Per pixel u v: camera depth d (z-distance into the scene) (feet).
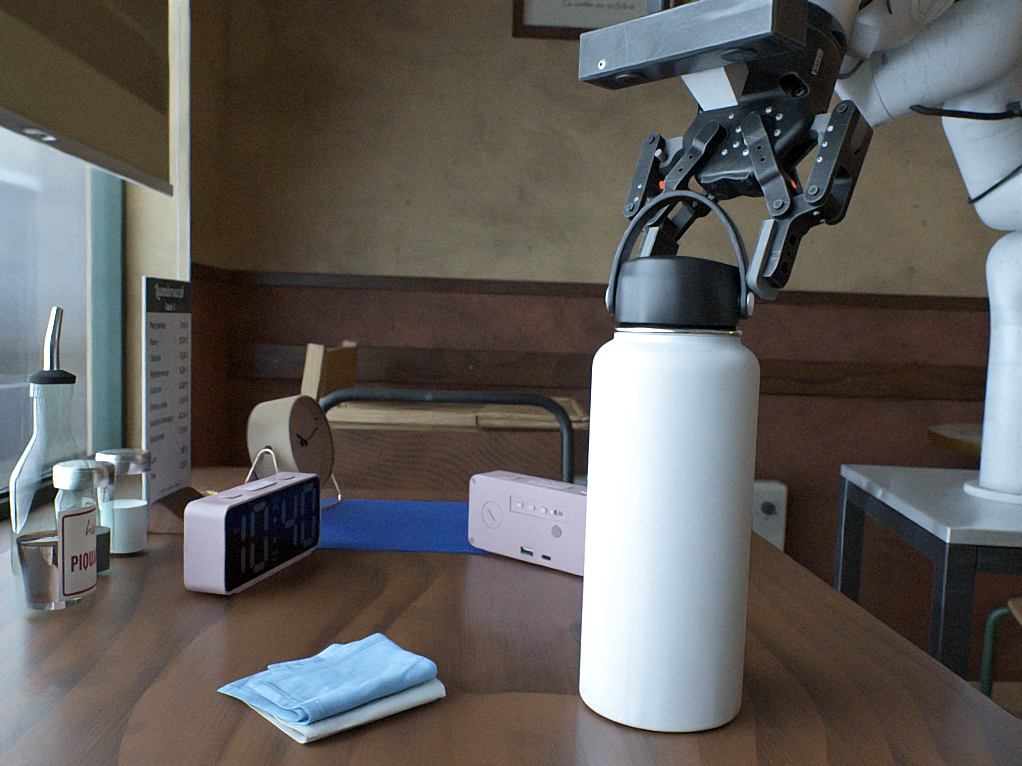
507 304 7.047
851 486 3.978
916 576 7.401
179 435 2.933
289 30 6.799
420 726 1.512
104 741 1.420
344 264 6.966
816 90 1.597
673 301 1.491
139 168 5.251
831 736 1.527
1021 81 2.935
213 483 5.582
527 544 2.539
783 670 1.817
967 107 3.025
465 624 2.027
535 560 2.524
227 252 6.893
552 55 6.910
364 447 4.680
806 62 1.586
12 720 1.481
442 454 4.742
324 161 6.893
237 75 6.808
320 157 6.889
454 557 2.596
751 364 1.517
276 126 6.853
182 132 5.875
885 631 2.077
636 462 1.495
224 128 6.713
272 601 2.141
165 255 5.936
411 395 4.691
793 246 1.525
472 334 7.054
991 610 7.458
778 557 2.723
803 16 1.401
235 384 6.996
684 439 1.469
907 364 7.198
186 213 5.920
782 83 1.610
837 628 2.087
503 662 1.809
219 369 6.747
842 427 7.263
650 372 1.474
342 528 2.885
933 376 7.214
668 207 1.701
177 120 5.867
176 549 2.577
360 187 6.923
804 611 2.206
